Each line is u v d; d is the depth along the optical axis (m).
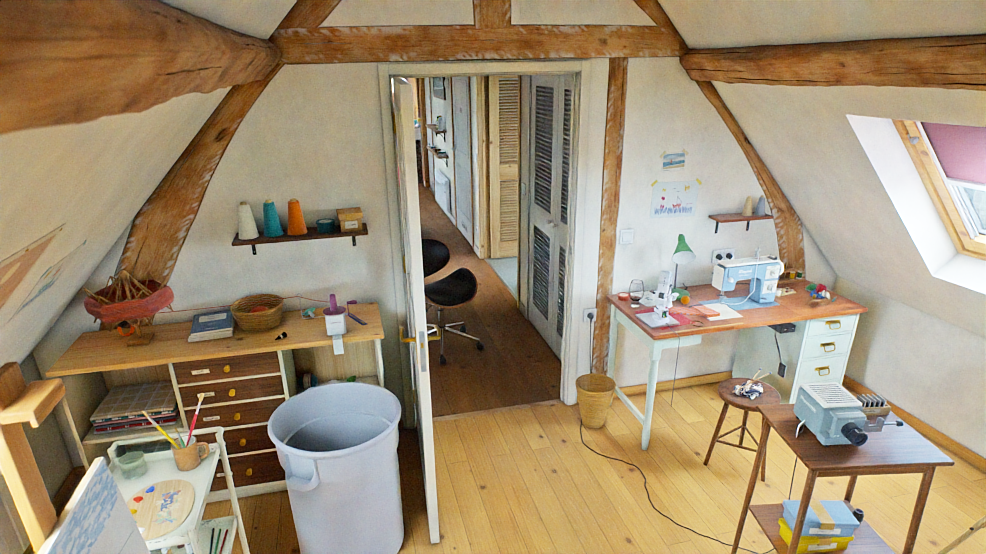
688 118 3.267
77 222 1.648
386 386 3.450
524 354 4.459
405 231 3.021
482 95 5.911
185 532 1.734
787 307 3.319
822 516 2.131
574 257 3.408
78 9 0.509
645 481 3.091
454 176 7.565
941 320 3.261
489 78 5.833
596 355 3.710
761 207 3.490
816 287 3.450
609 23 2.973
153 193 2.768
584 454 3.323
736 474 3.134
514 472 3.191
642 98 3.162
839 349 3.401
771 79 2.578
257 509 2.955
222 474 2.929
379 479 2.430
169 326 2.961
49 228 1.398
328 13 2.660
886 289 3.500
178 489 1.903
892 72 1.985
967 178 2.528
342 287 3.164
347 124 2.862
